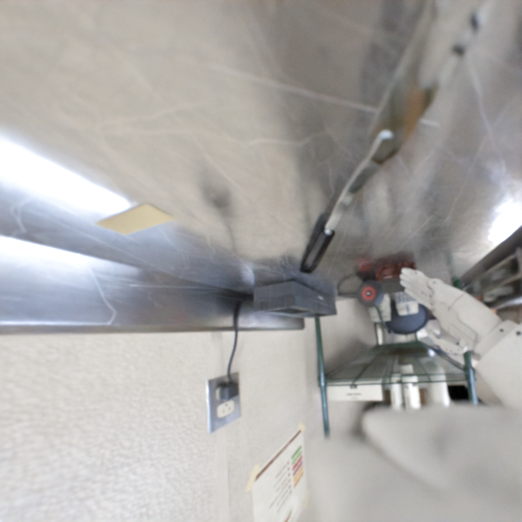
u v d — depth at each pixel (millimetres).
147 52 69
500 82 88
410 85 73
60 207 133
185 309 285
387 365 930
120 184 120
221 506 336
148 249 198
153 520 250
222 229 177
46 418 185
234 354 368
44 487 180
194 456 306
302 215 169
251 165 117
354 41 71
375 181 139
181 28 64
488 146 120
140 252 202
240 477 381
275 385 515
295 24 66
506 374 147
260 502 420
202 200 140
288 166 120
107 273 211
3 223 142
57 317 177
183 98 82
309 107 90
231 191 135
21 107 80
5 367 169
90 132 91
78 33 63
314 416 705
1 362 167
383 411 50
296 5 62
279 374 537
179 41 67
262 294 359
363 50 74
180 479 284
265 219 169
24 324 162
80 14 60
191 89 80
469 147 120
